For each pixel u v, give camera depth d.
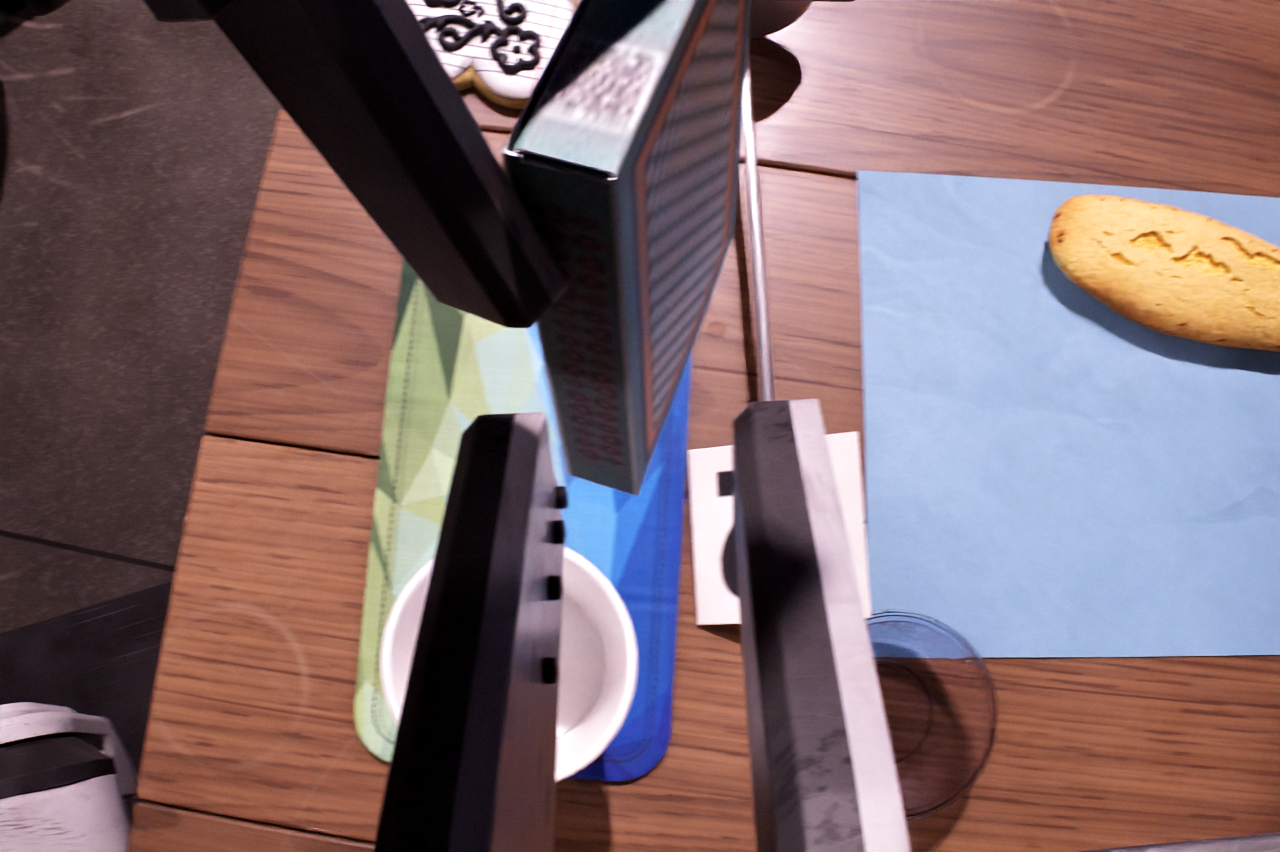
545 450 0.120
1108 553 0.459
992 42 0.514
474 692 0.088
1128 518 0.463
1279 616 0.455
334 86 0.114
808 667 0.088
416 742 0.084
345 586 0.449
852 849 0.075
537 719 0.103
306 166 0.490
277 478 0.458
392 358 0.468
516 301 0.133
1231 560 0.460
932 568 0.456
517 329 0.473
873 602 0.452
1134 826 0.434
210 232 1.275
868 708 0.084
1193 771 0.440
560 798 0.432
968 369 0.476
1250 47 0.519
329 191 0.488
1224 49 0.518
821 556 0.099
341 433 0.463
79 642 1.000
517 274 0.132
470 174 0.122
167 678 0.438
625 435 0.181
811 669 0.088
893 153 0.499
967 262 0.487
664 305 0.173
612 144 0.122
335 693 0.439
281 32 0.113
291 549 0.452
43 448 1.212
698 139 0.160
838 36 0.512
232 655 0.441
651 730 0.437
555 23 0.497
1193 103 0.511
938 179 0.496
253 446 0.461
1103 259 0.469
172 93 1.316
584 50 0.129
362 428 0.464
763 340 0.449
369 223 0.485
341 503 0.457
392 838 0.077
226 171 1.294
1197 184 0.501
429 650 0.092
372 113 0.113
